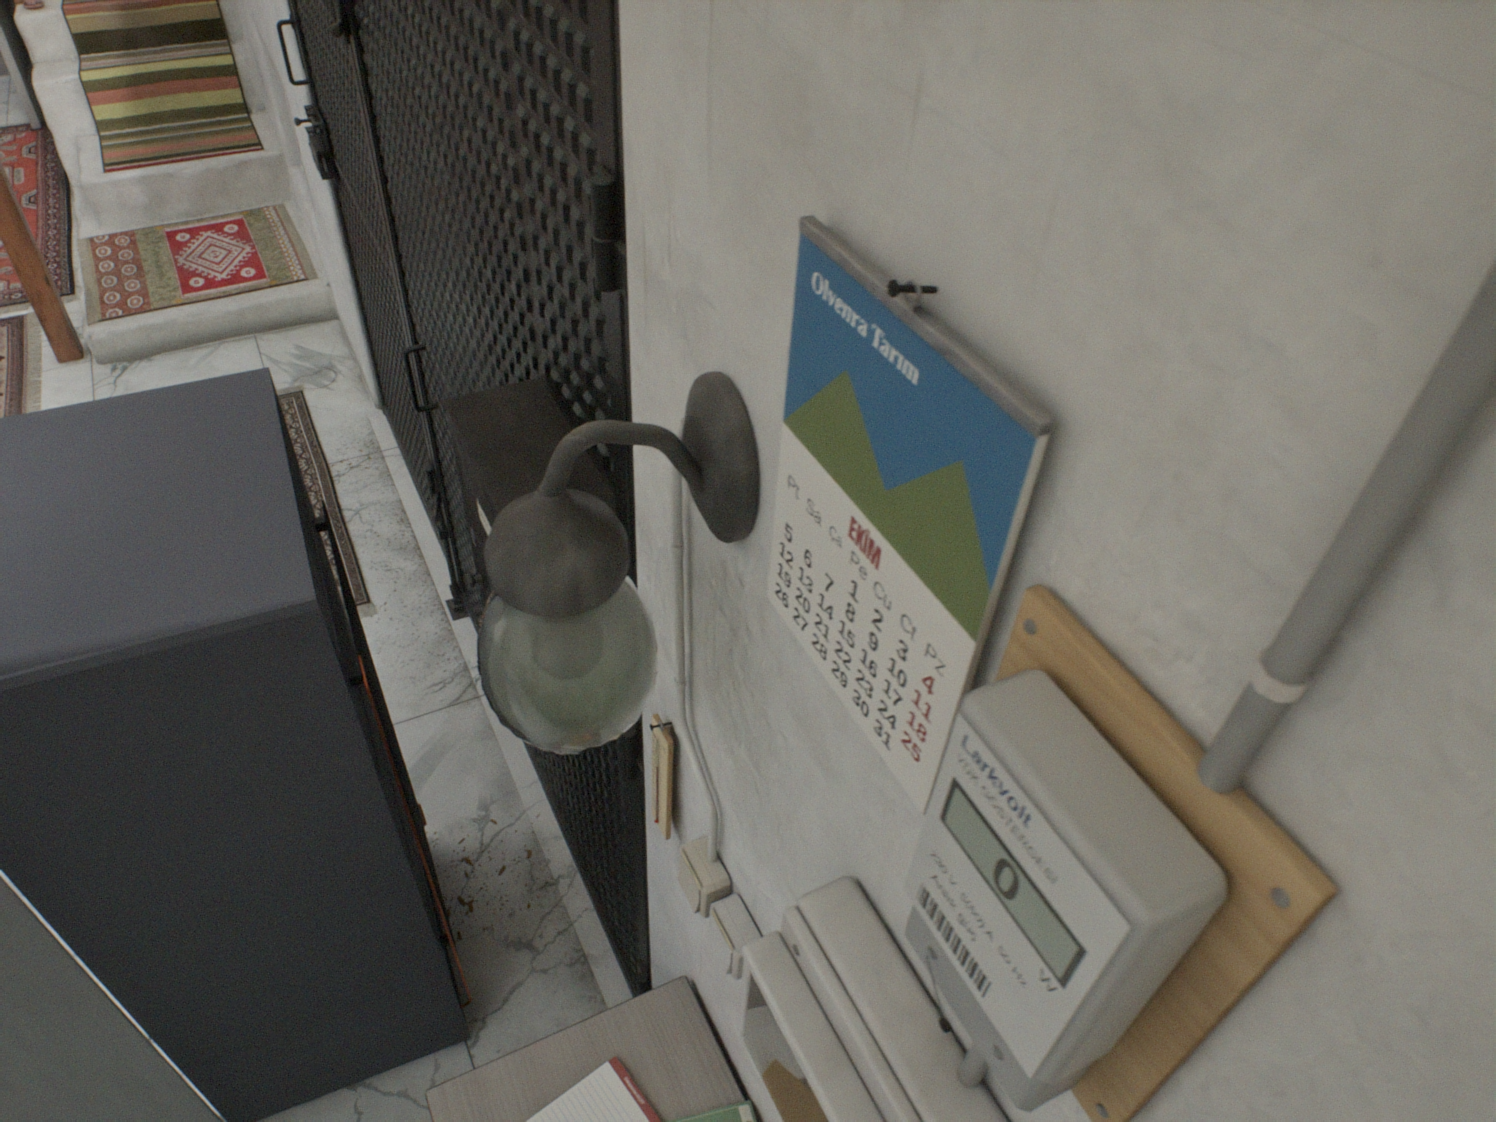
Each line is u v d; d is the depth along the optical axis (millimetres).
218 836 1400
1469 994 324
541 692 1333
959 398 456
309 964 1691
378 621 2979
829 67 501
